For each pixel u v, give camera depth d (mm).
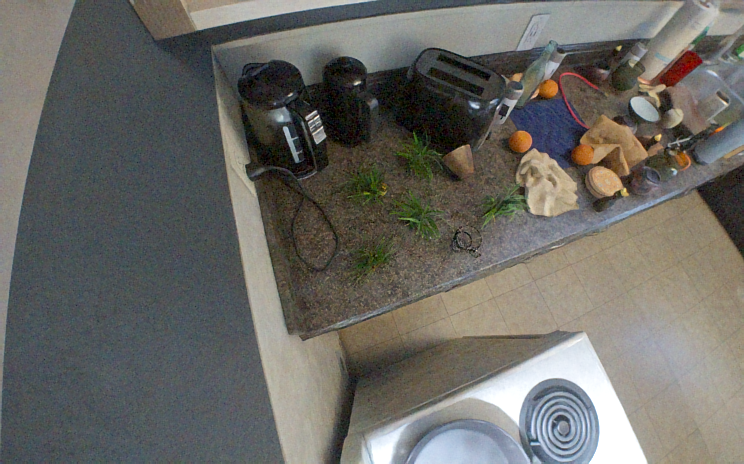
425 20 642
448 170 720
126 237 165
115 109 186
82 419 101
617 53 889
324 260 615
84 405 105
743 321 1562
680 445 1270
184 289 214
